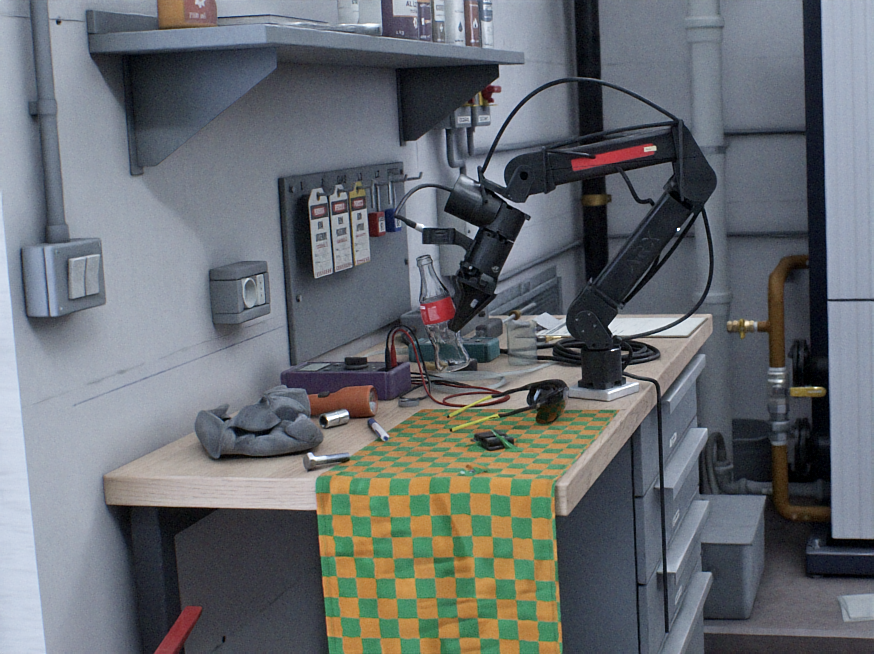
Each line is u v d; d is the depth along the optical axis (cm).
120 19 177.5
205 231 201.6
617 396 208.3
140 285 183.9
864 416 355.6
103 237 175.4
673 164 211.8
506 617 165.7
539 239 389.0
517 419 196.9
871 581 357.1
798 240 438.9
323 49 188.6
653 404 219.7
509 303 353.1
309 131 237.9
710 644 330.2
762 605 343.3
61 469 165.7
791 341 443.5
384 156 272.6
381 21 223.4
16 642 162.4
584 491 171.5
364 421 199.6
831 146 348.3
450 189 211.9
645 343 248.4
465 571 166.1
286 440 179.0
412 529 166.3
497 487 164.0
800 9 429.4
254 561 215.3
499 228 205.6
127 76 180.5
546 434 187.2
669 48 438.6
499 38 352.3
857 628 325.7
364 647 169.5
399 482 166.5
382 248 267.7
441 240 204.5
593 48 422.3
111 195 177.3
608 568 232.0
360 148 260.4
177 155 193.9
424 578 166.9
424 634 167.9
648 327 271.6
